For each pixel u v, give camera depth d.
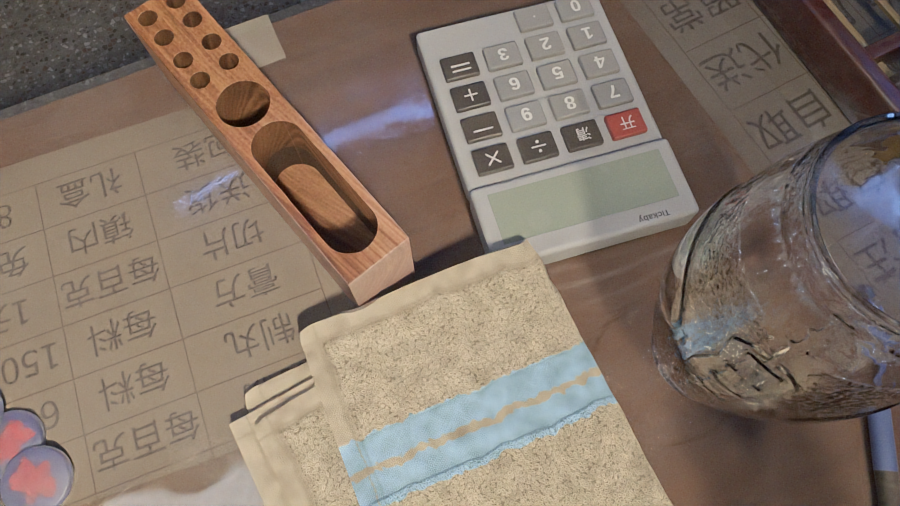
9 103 1.498
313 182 0.349
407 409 0.306
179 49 0.325
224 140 0.323
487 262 0.315
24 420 0.316
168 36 0.334
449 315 0.318
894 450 0.307
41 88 1.511
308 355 0.313
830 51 0.367
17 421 0.315
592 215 0.332
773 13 0.394
